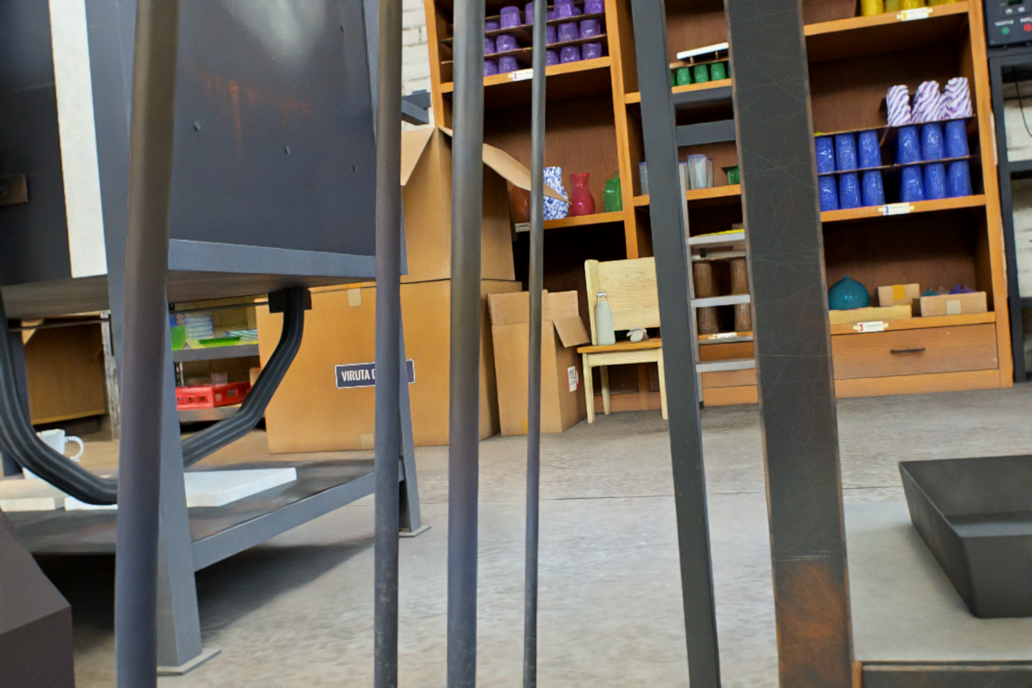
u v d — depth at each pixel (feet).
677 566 4.999
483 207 12.072
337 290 11.469
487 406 11.516
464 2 1.966
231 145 4.712
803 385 1.715
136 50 1.133
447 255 10.923
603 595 4.599
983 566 1.838
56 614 0.809
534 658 2.492
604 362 12.105
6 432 4.033
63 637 0.817
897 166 12.217
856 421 9.994
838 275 14.064
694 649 2.647
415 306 11.095
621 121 13.008
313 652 4.119
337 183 5.755
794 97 1.698
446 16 14.415
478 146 1.989
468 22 1.967
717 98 11.464
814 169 1.695
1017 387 11.737
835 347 12.359
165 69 1.137
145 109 1.130
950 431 8.717
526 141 15.298
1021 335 12.212
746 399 12.710
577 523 6.268
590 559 5.307
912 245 13.759
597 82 14.175
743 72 1.720
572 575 5.009
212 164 4.548
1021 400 10.450
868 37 12.870
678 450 2.637
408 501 6.334
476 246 1.998
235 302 17.006
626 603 4.438
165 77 1.138
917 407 10.689
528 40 14.135
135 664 1.173
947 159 11.956
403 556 5.765
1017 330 12.223
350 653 4.067
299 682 3.766
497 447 10.503
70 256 4.083
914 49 13.632
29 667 0.781
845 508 2.946
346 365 11.350
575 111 15.056
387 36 1.535
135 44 1.137
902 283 13.820
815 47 13.182
